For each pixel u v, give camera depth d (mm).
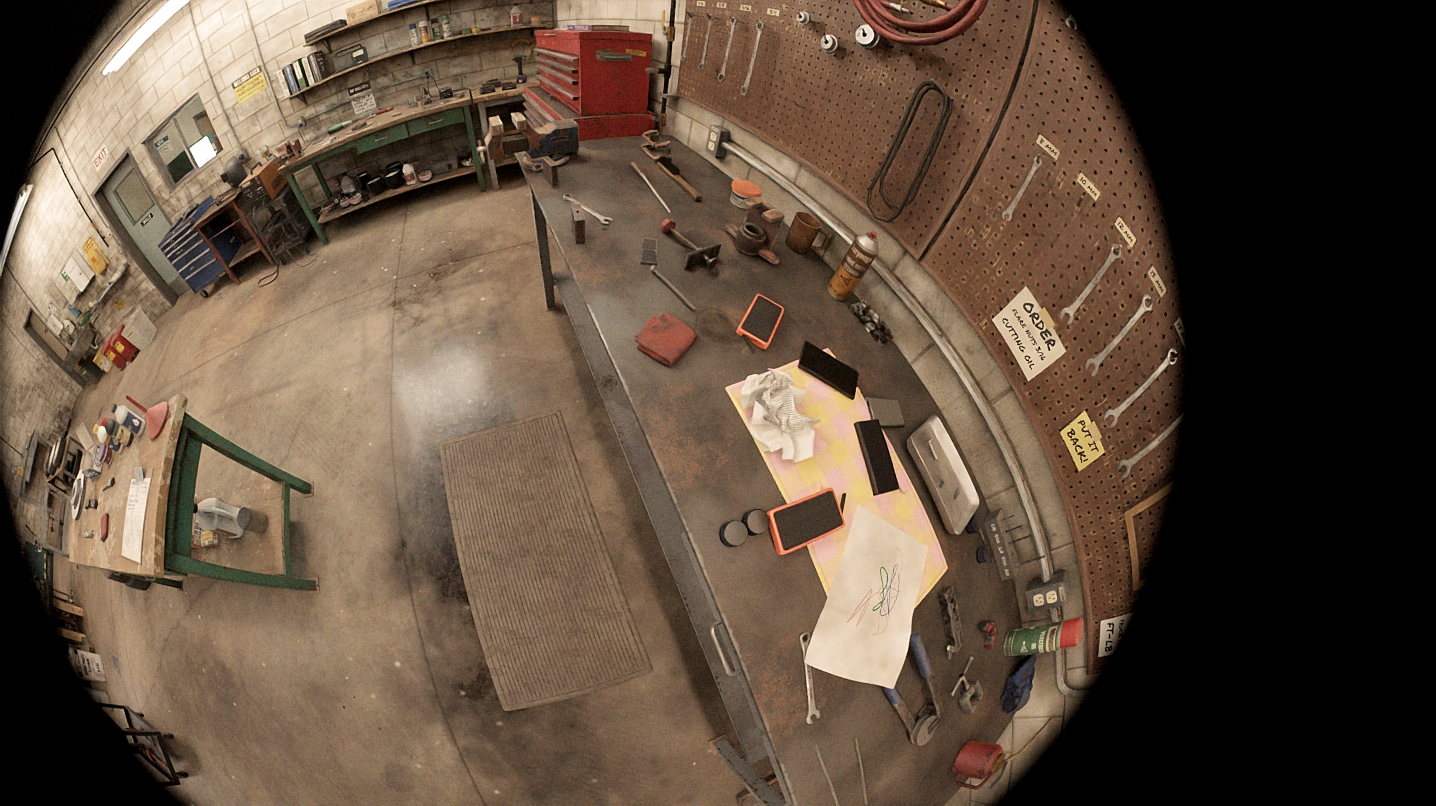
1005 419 357
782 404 510
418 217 2549
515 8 1775
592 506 1303
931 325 532
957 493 398
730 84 836
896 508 424
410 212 2614
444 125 2090
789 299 702
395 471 1366
